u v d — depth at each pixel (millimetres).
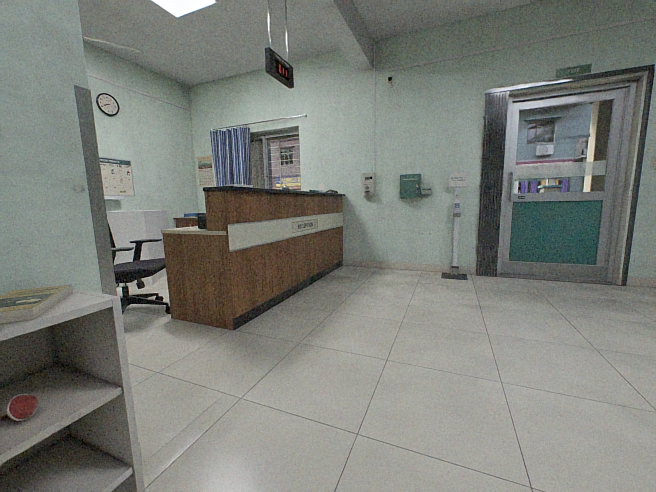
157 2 2897
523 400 1349
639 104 2878
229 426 1226
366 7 3092
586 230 3313
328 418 1260
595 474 980
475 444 1111
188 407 1347
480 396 1382
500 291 2964
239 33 3514
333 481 974
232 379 1557
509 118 3388
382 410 1302
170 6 2959
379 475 993
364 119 3937
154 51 3882
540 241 3501
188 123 5086
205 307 2244
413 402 1350
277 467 1030
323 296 2919
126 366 680
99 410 733
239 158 4648
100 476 683
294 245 2940
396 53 3664
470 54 3344
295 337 2033
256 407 1338
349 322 2270
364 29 3389
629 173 2995
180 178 4977
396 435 1161
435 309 2507
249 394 1431
